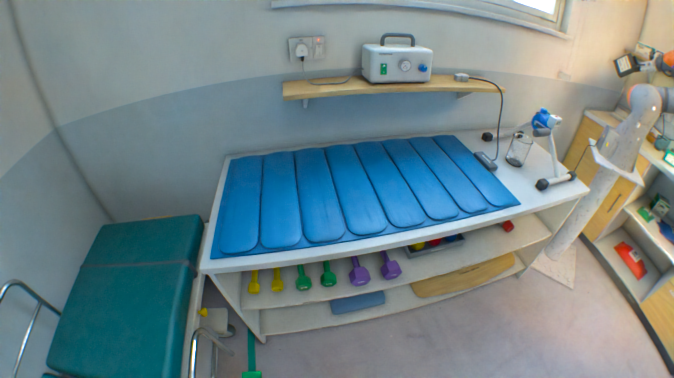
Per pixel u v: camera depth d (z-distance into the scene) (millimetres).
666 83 772
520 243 1010
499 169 926
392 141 1068
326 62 897
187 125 944
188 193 1154
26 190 594
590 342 857
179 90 849
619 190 1042
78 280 690
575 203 875
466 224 714
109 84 752
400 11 805
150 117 883
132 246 844
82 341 515
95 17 582
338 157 982
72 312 584
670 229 753
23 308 472
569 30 877
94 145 882
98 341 530
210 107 920
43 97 671
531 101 1144
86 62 668
